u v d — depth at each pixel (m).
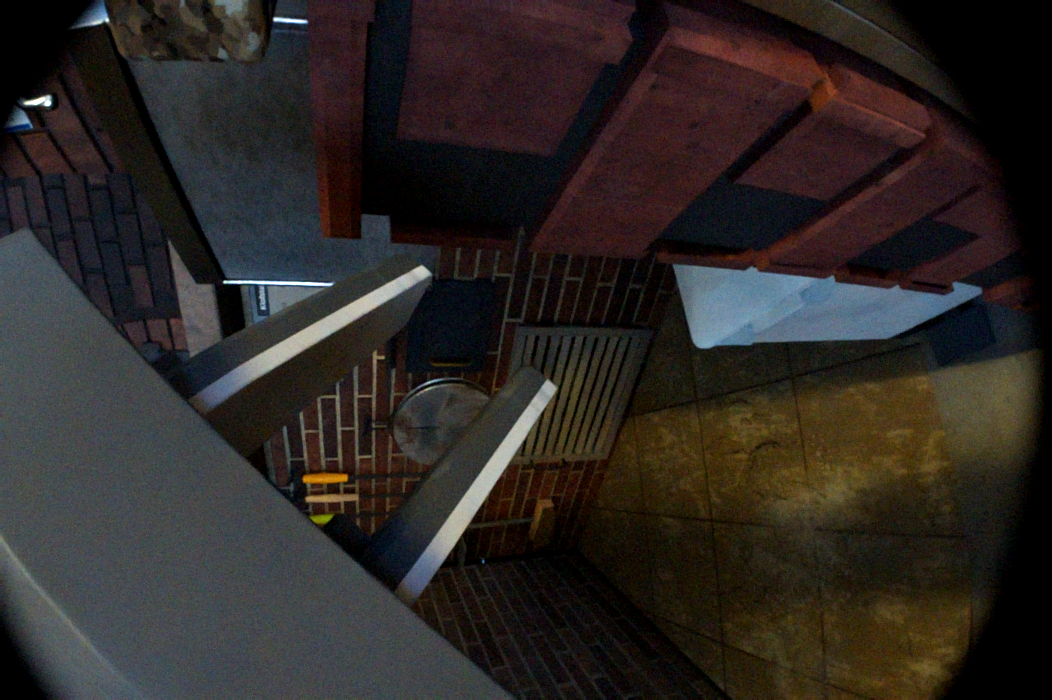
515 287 1.190
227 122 0.291
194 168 0.326
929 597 0.643
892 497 0.720
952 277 0.256
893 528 0.715
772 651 0.950
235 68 0.253
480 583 1.674
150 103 0.265
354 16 0.093
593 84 0.123
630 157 0.145
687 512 1.244
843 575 0.802
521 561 1.851
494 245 0.187
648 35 0.112
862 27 0.111
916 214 0.185
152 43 0.077
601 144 0.140
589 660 1.254
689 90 0.120
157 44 0.077
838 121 0.133
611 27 0.102
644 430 1.438
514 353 1.265
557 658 1.269
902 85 0.150
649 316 1.341
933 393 0.658
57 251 0.884
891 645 0.696
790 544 0.923
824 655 0.825
